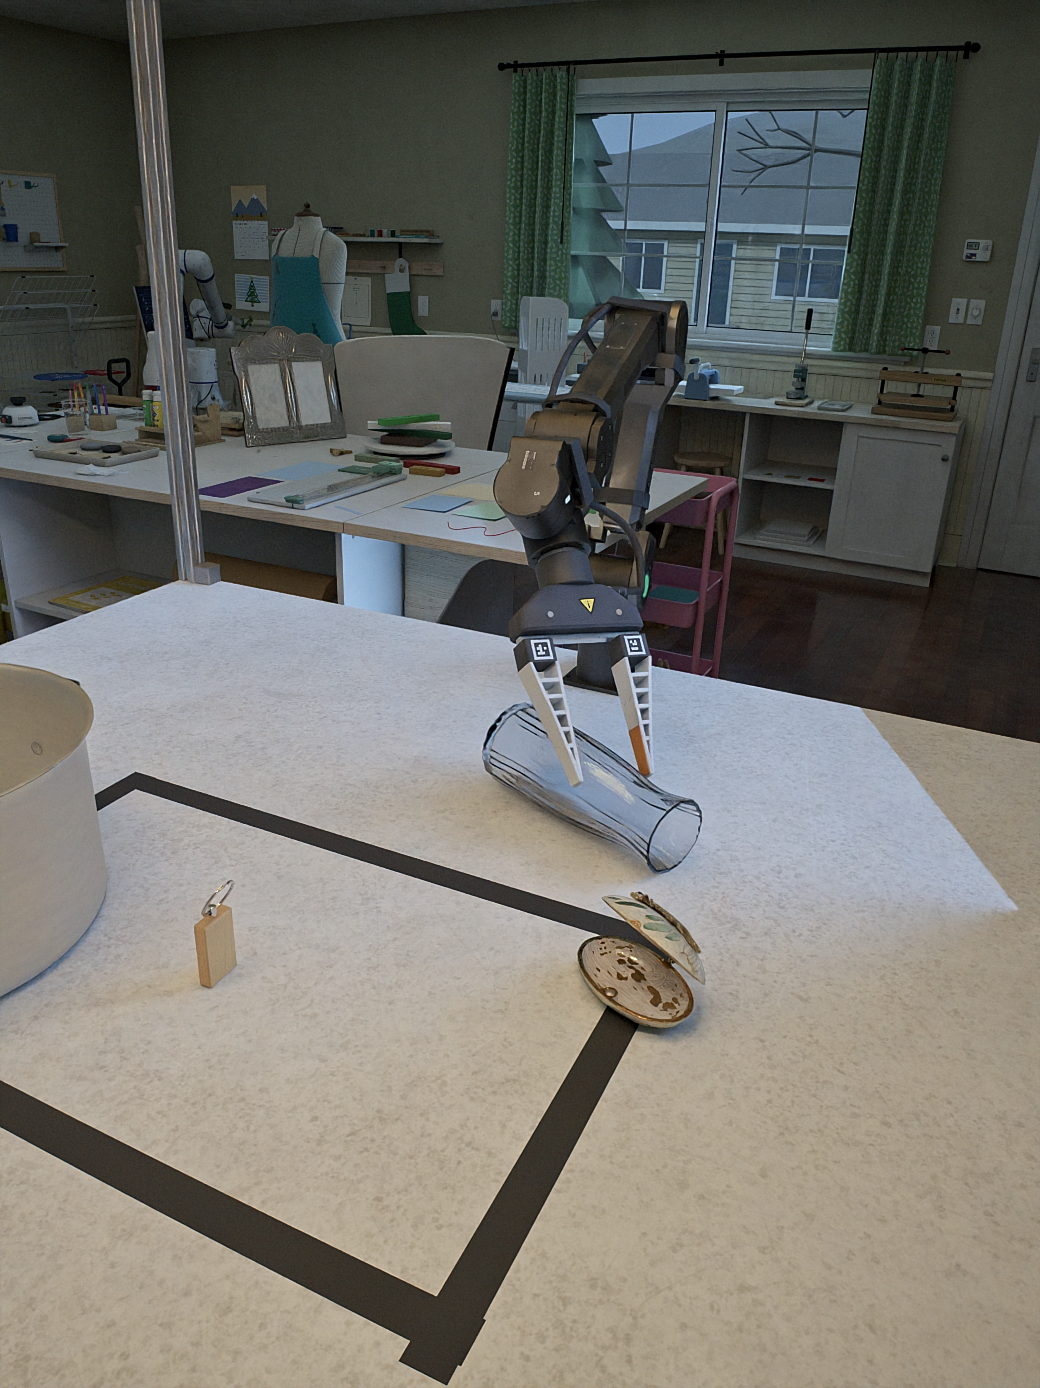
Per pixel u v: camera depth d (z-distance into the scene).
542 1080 0.617
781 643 3.971
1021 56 4.252
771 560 5.046
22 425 3.028
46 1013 0.655
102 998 0.671
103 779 0.948
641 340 1.039
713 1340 0.467
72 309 6.330
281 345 2.827
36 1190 0.530
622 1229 0.522
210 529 2.789
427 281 5.891
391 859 0.839
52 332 6.236
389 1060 0.629
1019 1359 0.459
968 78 4.368
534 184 5.345
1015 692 3.582
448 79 5.419
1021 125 4.340
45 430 2.985
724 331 5.308
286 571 2.374
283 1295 0.481
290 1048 0.635
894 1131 0.586
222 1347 0.456
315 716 1.091
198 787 0.940
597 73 5.066
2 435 2.852
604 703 1.146
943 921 0.780
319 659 1.243
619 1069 0.628
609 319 1.106
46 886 0.672
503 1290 0.488
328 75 5.721
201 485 2.335
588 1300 0.484
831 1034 0.661
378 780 0.964
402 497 2.276
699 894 0.806
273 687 1.160
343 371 3.163
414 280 5.926
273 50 5.820
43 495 2.728
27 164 5.829
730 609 4.341
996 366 4.706
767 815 0.924
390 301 5.982
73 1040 0.634
